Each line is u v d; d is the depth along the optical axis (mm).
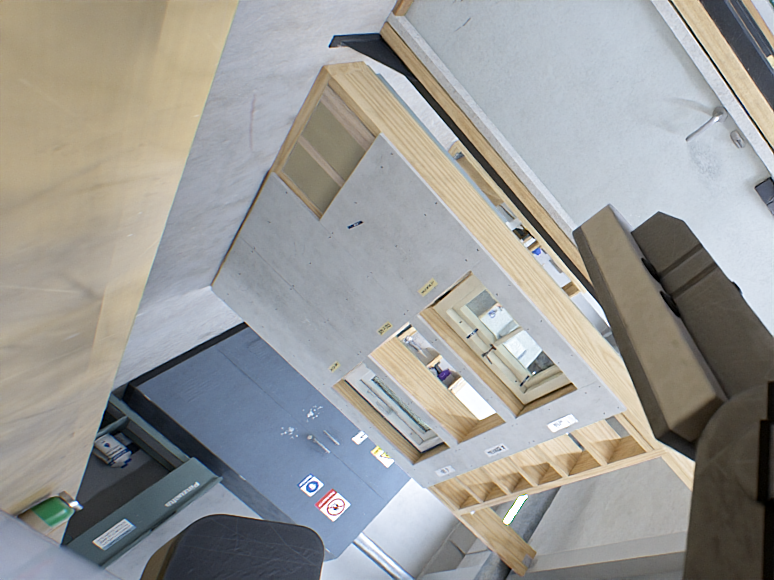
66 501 520
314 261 2265
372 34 1719
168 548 69
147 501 3018
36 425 328
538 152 1827
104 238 200
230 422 3499
